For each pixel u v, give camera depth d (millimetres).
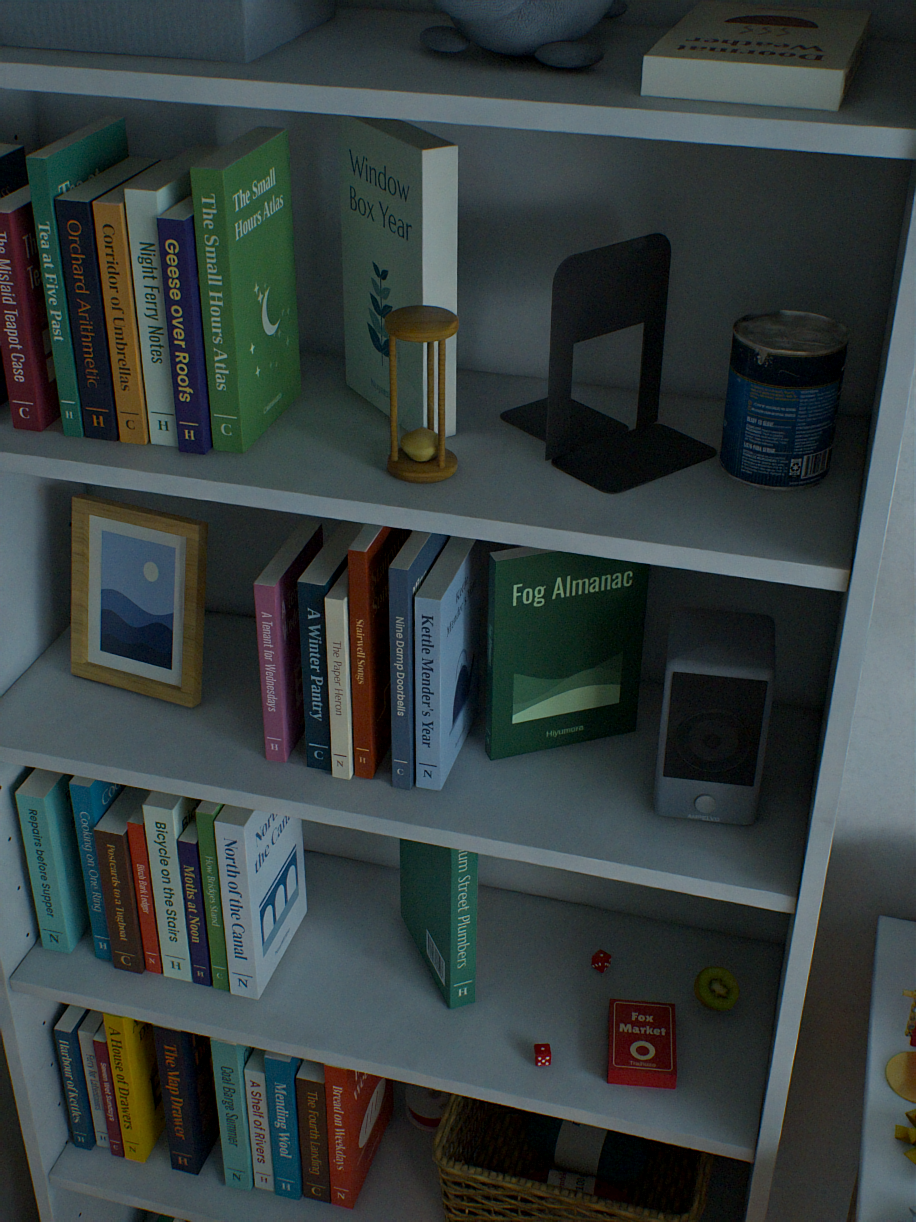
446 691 1298
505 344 1350
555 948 1596
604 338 1321
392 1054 1471
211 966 1527
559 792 1334
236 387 1187
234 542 1541
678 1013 1519
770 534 1108
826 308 1254
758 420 1146
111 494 1554
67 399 1224
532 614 1305
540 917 1636
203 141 1333
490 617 1302
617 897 1636
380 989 1544
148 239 1139
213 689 1467
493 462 1207
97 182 1176
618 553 1108
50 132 1369
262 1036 1489
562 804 1320
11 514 1424
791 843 1278
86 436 1239
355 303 1280
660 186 1242
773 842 1279
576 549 1116
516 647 1317
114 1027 1615
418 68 1041
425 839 1300
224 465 1199
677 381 1322
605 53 1089
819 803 1161
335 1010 1519
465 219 1302
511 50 1041
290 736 1370
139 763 1365
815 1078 1735
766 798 1329
